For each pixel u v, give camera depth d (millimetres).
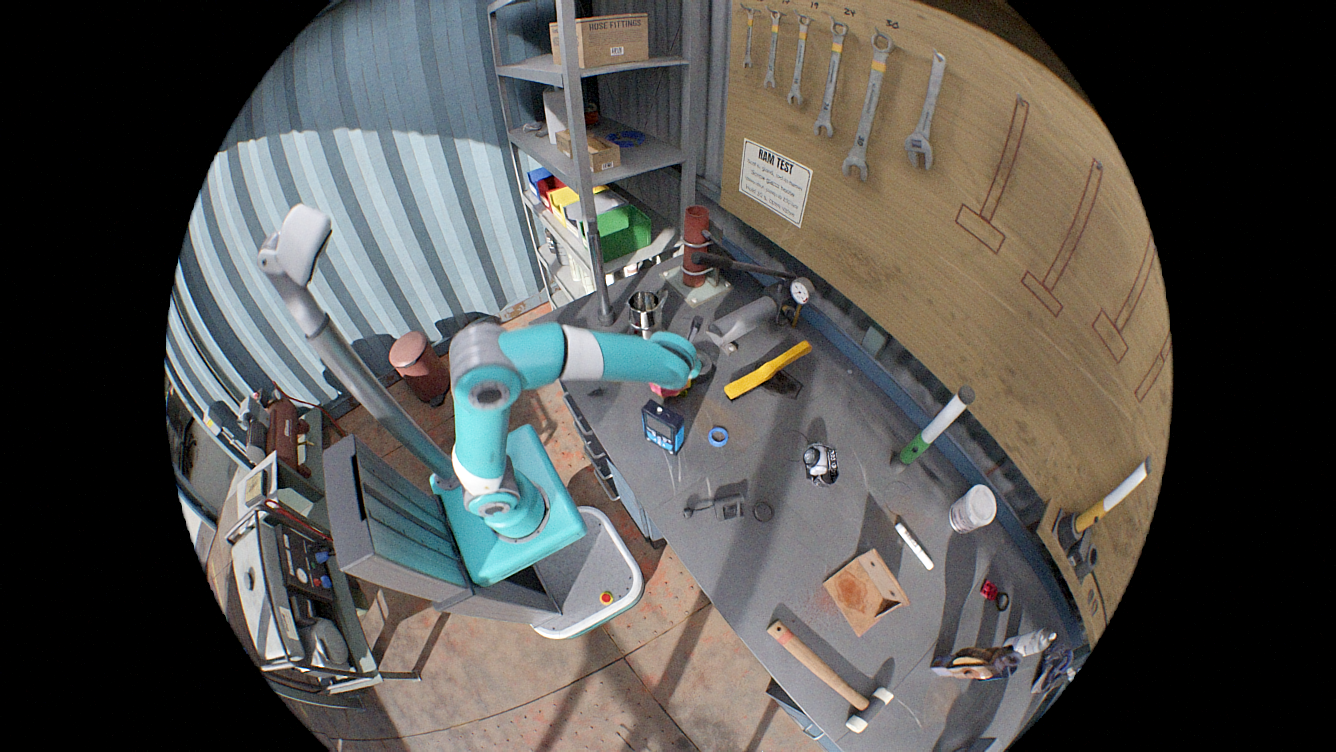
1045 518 496
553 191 1471
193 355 771
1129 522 259
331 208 1193
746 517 775
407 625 1261
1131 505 263
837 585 668
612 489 1607
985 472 785
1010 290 509
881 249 749
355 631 948
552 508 769
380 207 1399
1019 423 582
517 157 1581
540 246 2025
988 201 470
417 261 1716
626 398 954
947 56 357
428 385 1902
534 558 732
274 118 624
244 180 683
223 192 570
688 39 814
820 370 1002
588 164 970
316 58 583
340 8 423
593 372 482
